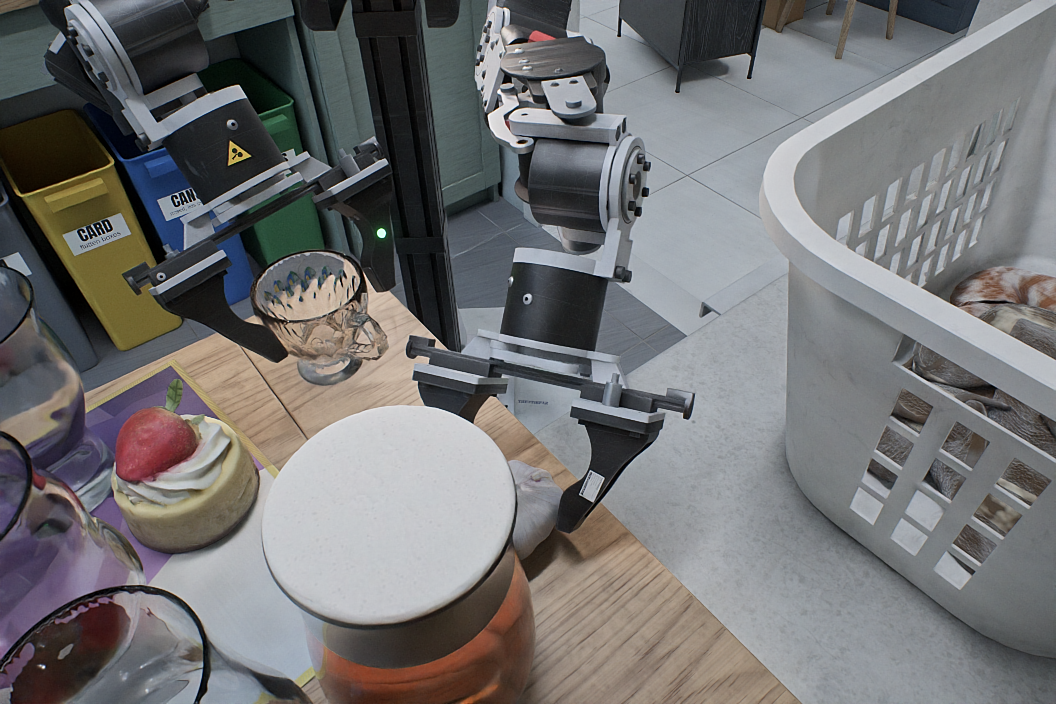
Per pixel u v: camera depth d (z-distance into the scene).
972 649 0.528
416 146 0.864
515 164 2.255
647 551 0.432
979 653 0.526
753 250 2.200
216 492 0.421
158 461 0.410
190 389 0.523
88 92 0.521
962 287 0.757
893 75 2.958
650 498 0.620
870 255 0.627
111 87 0.415
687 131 2.681
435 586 0.250
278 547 0.261
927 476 0.616
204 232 0.442
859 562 0.576
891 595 0.557
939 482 0.597
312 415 0.507
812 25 3.303
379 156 0.497
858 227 0.588
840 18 3.351
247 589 0.418
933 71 0.563
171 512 0.411
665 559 0.581
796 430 0.581
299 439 0.493
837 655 0.527
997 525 0.578
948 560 0.571
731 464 0.642
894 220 0.627
